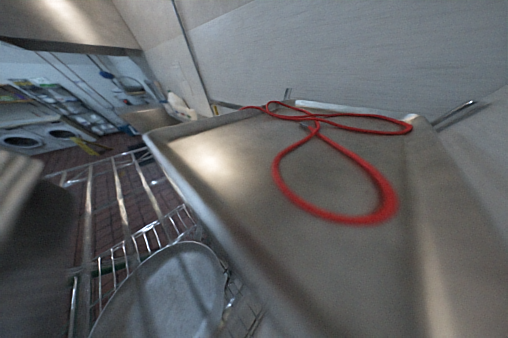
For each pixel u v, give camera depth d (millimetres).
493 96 204
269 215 81
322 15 279
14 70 2170
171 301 247
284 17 324
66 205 104
